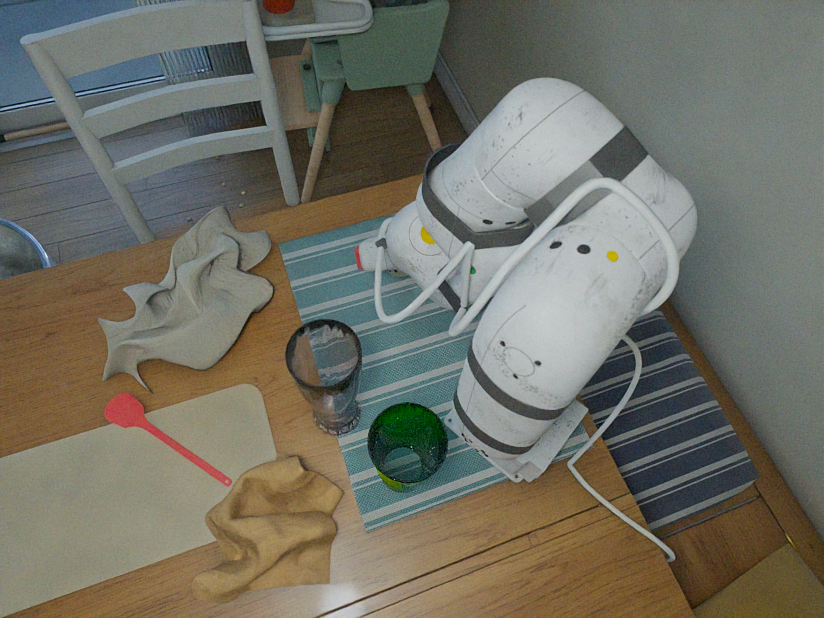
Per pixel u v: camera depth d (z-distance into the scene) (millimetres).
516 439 438
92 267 868
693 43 992
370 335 834
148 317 783
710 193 1053
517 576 695
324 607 670
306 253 893
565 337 320
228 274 813
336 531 709
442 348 830
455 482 740
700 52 983
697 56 992
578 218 358
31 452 734
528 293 330
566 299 321
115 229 1799
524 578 694
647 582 698
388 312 853
